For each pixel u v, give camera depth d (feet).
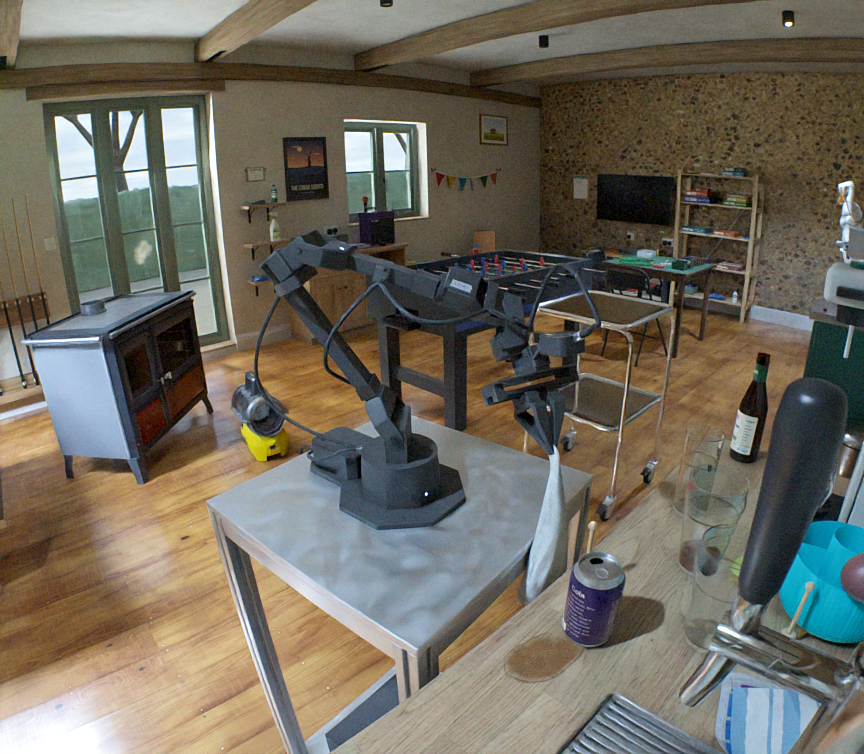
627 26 12.075
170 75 11.952
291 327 16.689
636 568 2.356
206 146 13.850
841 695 0.627
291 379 13.346
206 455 9.658
